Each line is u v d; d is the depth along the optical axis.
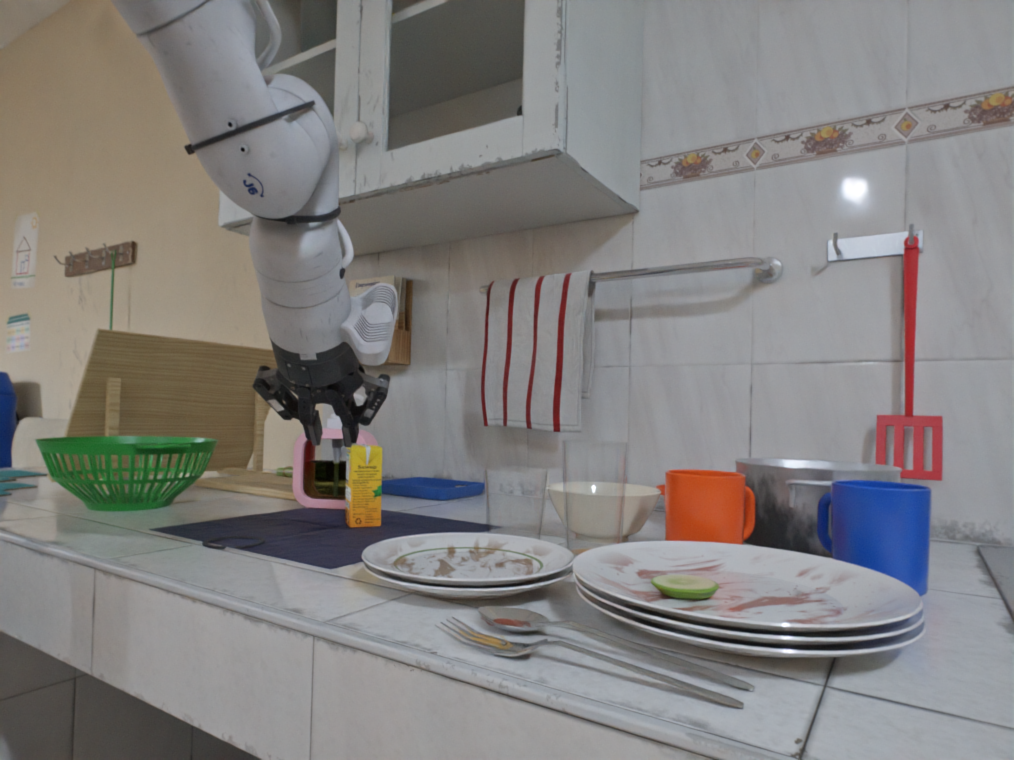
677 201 1.069
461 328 1.304
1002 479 0.827
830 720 0.331
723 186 1.029
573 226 1.172
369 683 0.425
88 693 1.095
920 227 0.883
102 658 0.613
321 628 0.449
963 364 0.853
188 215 1.846
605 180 0.979
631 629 0.465
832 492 0.612
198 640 0.530
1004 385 0.829
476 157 0.924
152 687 0.565
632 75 1.065
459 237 1.289
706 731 0.316
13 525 0.795
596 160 0.951
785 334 0.972
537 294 1.115
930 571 0.677
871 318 0.912
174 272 1.877
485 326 1.169
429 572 0.552
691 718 0.329
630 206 1.073
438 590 0.491
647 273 1.018
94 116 2.169
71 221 2.236
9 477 1.286
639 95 1.093
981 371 0.842
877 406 0.905
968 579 0.646
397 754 0.410
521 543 0.644
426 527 0.850
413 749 0.403
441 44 1.130
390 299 0.581
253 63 0.386
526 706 0.360
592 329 1.097
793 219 0.971
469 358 1.291
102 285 2.105
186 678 0.537
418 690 0.402
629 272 1.034
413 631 0.448
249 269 1.685
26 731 1.018
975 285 0.848
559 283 1.094
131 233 2.015
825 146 0.950
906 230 0.892
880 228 0.909
